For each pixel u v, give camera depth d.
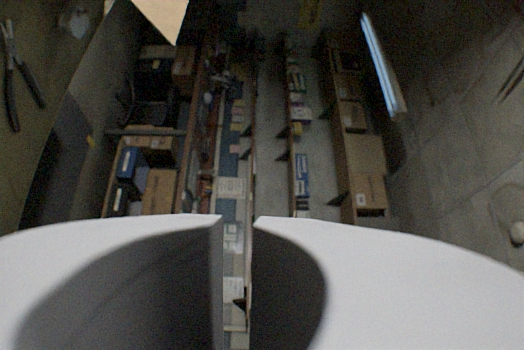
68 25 0.363
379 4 3.019
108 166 2.460
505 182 1.366
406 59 2.515
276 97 3.441
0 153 0.294
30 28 0.321
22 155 0.335
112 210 2.147
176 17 0.437
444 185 1.967
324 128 3.263
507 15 1.256
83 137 2.013
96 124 2.205
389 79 2.174
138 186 2.609
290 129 2.903
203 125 2.939
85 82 1.979
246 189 2.896
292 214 2.556
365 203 2.502
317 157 3.088
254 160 2.750
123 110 2.717
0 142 0.293
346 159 2.681
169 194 2.624
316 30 3.625
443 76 1.957
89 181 2.133
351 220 2.478
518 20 1.180
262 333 0.056
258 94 3.453
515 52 1.242
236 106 3.359
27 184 0.347
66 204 1.810
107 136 2.415
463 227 1.721
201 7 3.170
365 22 2.620
